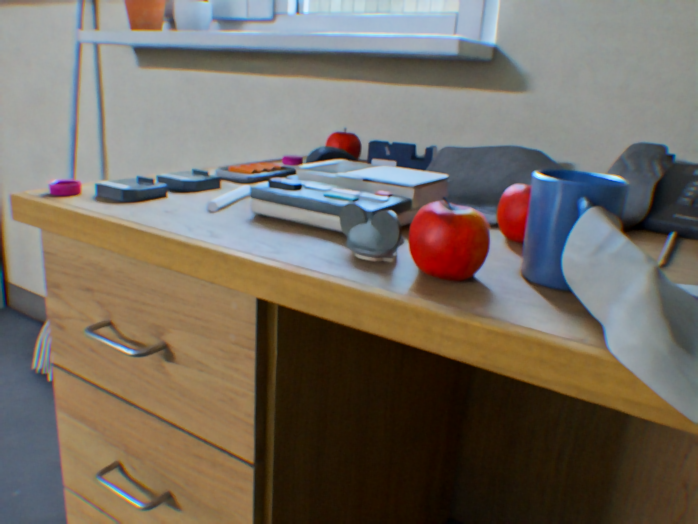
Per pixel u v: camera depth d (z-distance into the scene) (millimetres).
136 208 724
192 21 1299
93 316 753
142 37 1333
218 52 1431
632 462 1061
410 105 1190
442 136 1167
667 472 1031
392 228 549
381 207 643
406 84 1185
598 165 1023
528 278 537
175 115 1557
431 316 463
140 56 1581
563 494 1147
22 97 1922
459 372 1152
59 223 715
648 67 950
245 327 607
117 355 743
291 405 664
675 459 1019
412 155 1135
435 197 755
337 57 1257
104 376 769
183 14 1293
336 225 652
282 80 1347
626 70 968
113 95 1674
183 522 743
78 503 884
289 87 1340
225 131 1473
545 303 489
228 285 578
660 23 928
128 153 1692
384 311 485
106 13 1618
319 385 707
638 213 753
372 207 636
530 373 428
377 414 867
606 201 490
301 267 544
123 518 821
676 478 1025
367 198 674
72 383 817
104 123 1722
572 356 409
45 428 1528
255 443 639
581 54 1000
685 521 1031
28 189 2018
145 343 705
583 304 492
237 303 605
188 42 1261
